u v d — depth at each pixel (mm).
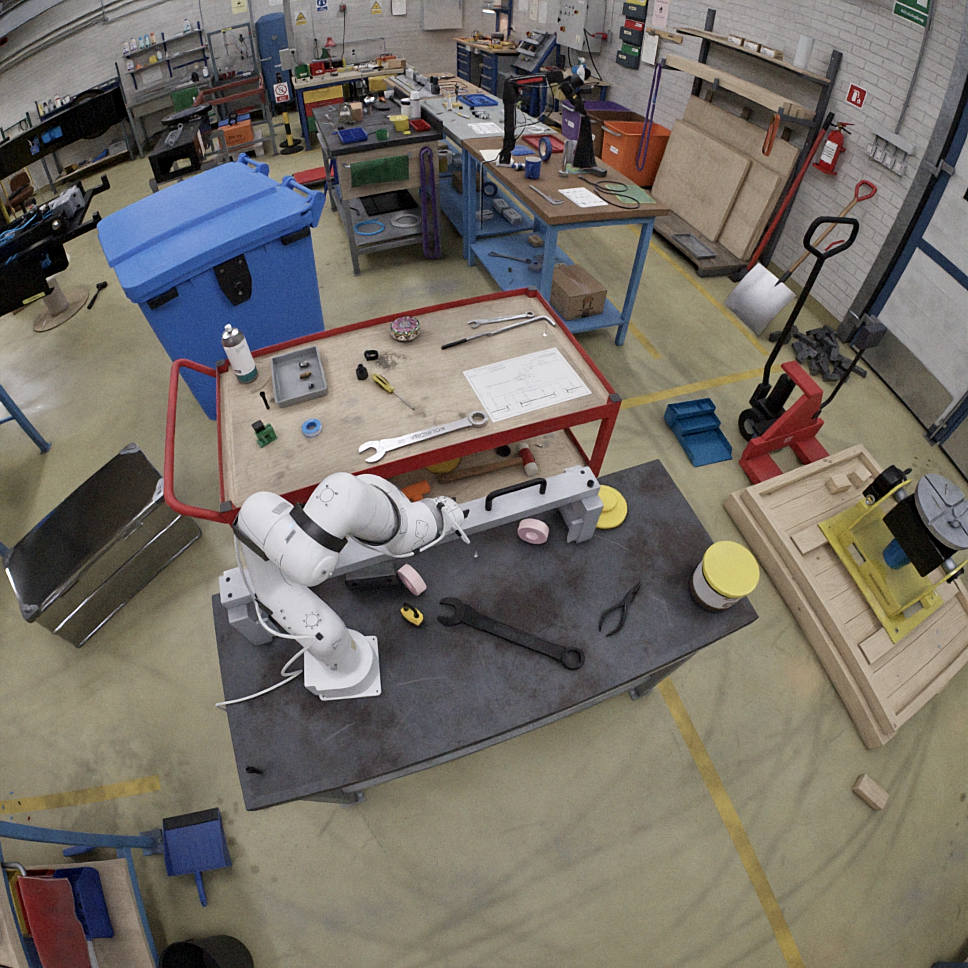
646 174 3959
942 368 2352
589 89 1916
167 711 1654
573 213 2000
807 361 2885
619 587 1136
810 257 3044
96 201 4567
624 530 1220
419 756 925
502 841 1483
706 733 1681
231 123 4645
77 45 3746
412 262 3306
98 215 2009
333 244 3473
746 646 1866
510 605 1108
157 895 1269
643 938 1288
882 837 1398
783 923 1268
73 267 3587
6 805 1322
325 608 810
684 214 3687
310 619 781
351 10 5243
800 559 1898
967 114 1432
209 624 1862
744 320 3057
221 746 1604
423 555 1170
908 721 1651
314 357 1424
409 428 1277
